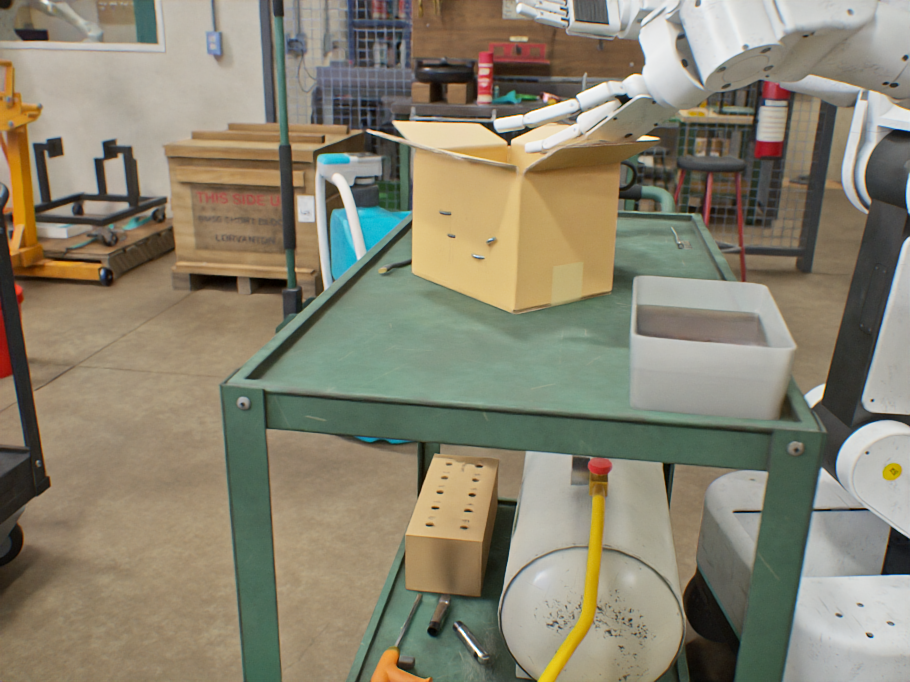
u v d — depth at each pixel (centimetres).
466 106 396.5
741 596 137.4
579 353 85.4
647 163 743.5
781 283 433.1
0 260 173.9
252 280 399.6
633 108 86.2
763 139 423.0
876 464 124.8
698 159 407.8
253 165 383.1
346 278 105.9
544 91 435.4
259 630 81.4
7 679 159.4
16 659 164.5
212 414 272.0
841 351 131.8
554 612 109.2
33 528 207.9
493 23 428.5
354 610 180.3
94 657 165.4
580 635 104.6
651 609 109.3
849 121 748.3
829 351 338.1
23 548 199.8
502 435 71.1
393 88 466.3
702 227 139.0
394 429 72.5
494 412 70.5
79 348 326.5
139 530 207.9
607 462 119.1
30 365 309.1
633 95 84.8
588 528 115.2
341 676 161.7
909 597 125.9
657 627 109.6
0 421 264.4
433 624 134.9
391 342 87.5
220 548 201.2
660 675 115.3
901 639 117.2
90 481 230.1
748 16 76.0
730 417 68.5
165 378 299.7
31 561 194.9
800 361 326.9
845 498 153.1
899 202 118.4
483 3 426.1
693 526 214.0
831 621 120.3
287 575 191.6
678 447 69.0
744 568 136.4
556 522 118.7
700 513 220.0
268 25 455.3
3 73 487.2
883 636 117.5
